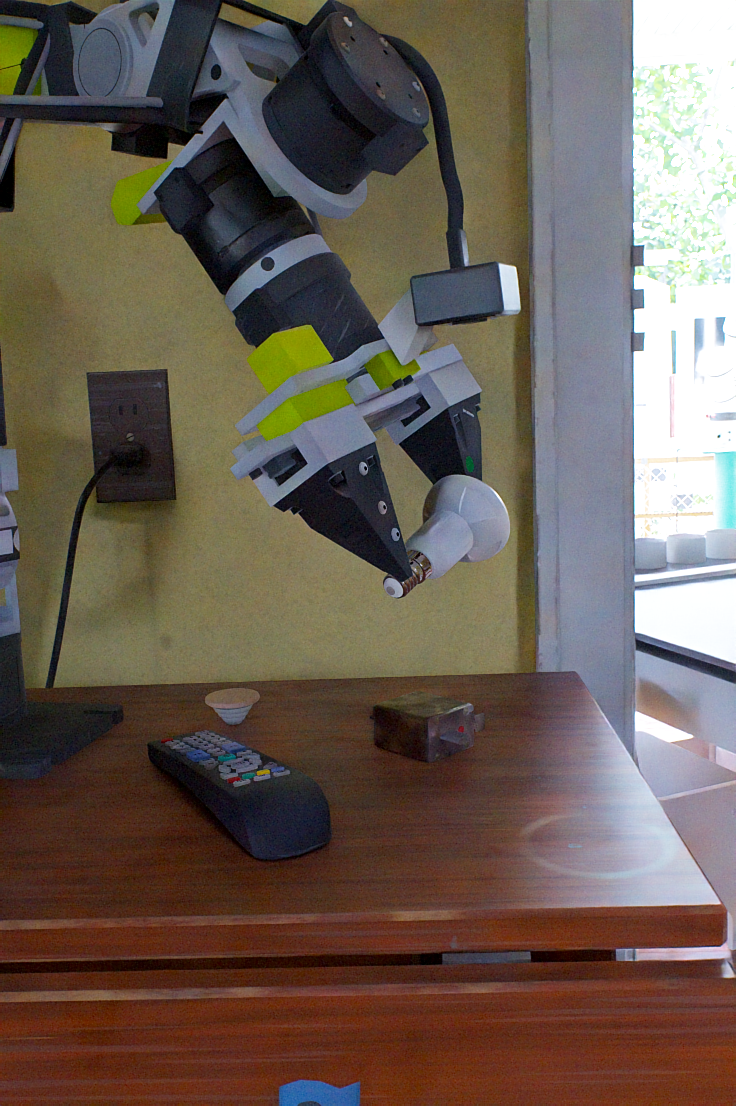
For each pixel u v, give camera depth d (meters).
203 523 0.935
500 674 0.859
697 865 0.511
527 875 0.506
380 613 0.943
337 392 0.484
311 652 0.950
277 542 0.936
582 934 0.472
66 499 0.936
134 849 0.554
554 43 0.847
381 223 0.891
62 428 0.926
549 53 0.844
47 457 0.931
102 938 0.480
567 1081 0.459
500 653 0.945
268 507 0.931
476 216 0.887
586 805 0.587
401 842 0.549
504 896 0.486
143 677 0.959
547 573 0.908
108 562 0.944
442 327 0.902
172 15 0.470
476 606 0.939
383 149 0.452
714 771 1.808
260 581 0.942
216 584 0.944
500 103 0.873
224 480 0.929
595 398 0.890
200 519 0.935
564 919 0.471
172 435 0.924
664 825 0.556
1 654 0.732
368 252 0.895
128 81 0.495
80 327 0.912
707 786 1.744
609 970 0.462
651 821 0.562
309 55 0.449
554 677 0.844
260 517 0.933
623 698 0.929
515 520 0.926
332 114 0.446
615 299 0.876
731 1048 0.454
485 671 0.948
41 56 0.527
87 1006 0.461
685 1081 0.457
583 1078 0.459
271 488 0.458
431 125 0.877
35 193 0.896
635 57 4.799
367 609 0.943
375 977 0.464
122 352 0.914
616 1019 0.454
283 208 0.496
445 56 0.868
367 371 0.506
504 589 0.936
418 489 0.924
